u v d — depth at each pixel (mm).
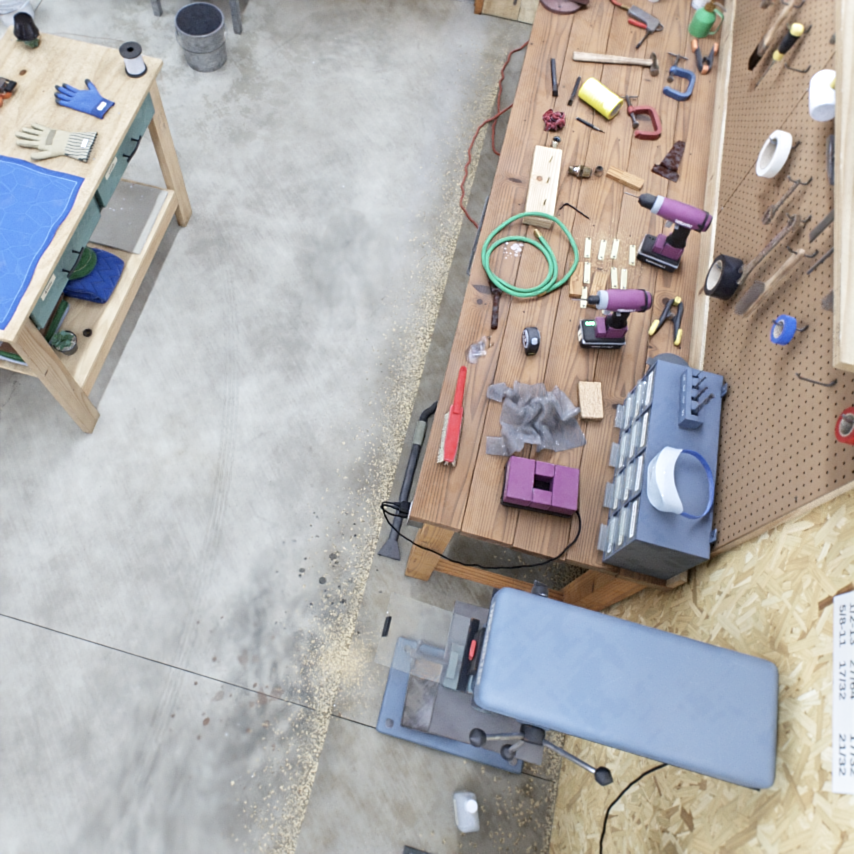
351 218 3555
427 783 2577
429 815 2537
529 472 2024
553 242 2436
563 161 2578
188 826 2503
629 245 2439
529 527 2041
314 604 2813
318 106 3841
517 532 2034
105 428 3080
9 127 2620
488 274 2345
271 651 2740
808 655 1326
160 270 3404
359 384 3197
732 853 1404
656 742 1280
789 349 1645
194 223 3517
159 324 3289
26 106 2662
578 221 2474
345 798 2551
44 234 2435
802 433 1496
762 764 1270
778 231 1867
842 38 1233
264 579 2846
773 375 1690
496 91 3917
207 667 2711
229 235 3495
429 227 3547
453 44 4054
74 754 2582
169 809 2522
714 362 2070
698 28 2813
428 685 2662
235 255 3450
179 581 2834
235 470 3022
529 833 2523
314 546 2904
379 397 3174
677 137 2638
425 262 3464
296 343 3270
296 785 2563
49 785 2541
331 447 3075
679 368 1966
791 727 1322
